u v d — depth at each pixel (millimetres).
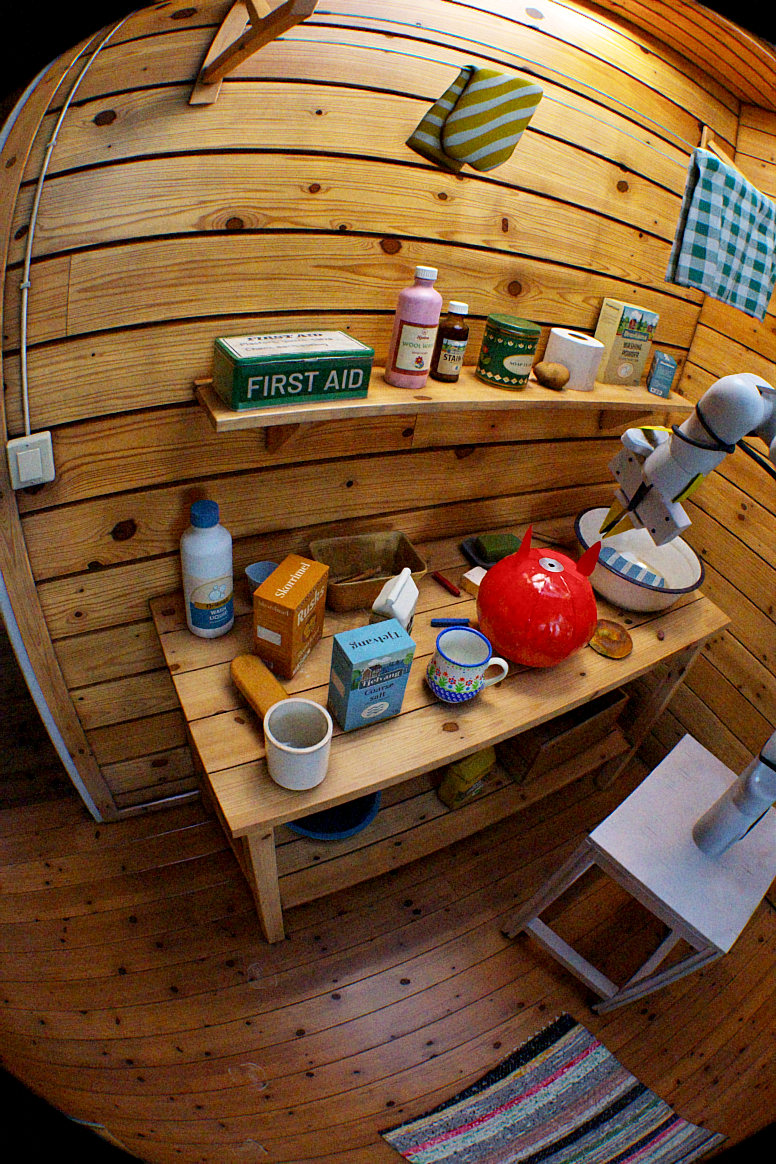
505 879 1428
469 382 982
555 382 1033
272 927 1084
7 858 1079
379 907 1308
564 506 1504
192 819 1392
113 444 797
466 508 1316
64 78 288
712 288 713
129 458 828
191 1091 734
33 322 594
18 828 1170
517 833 1555
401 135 692
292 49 487
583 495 1519
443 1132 768
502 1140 743
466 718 936
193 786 1416
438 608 1145
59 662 965
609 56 663
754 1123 514
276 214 701
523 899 1383
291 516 1080
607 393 1124
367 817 1181
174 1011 928
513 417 1216
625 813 997
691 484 692
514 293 1010
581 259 1026
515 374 969
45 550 824
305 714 793
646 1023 1060
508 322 934
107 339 687
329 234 773
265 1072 855
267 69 502
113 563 934
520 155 802
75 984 874
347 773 813
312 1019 1015
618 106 778
